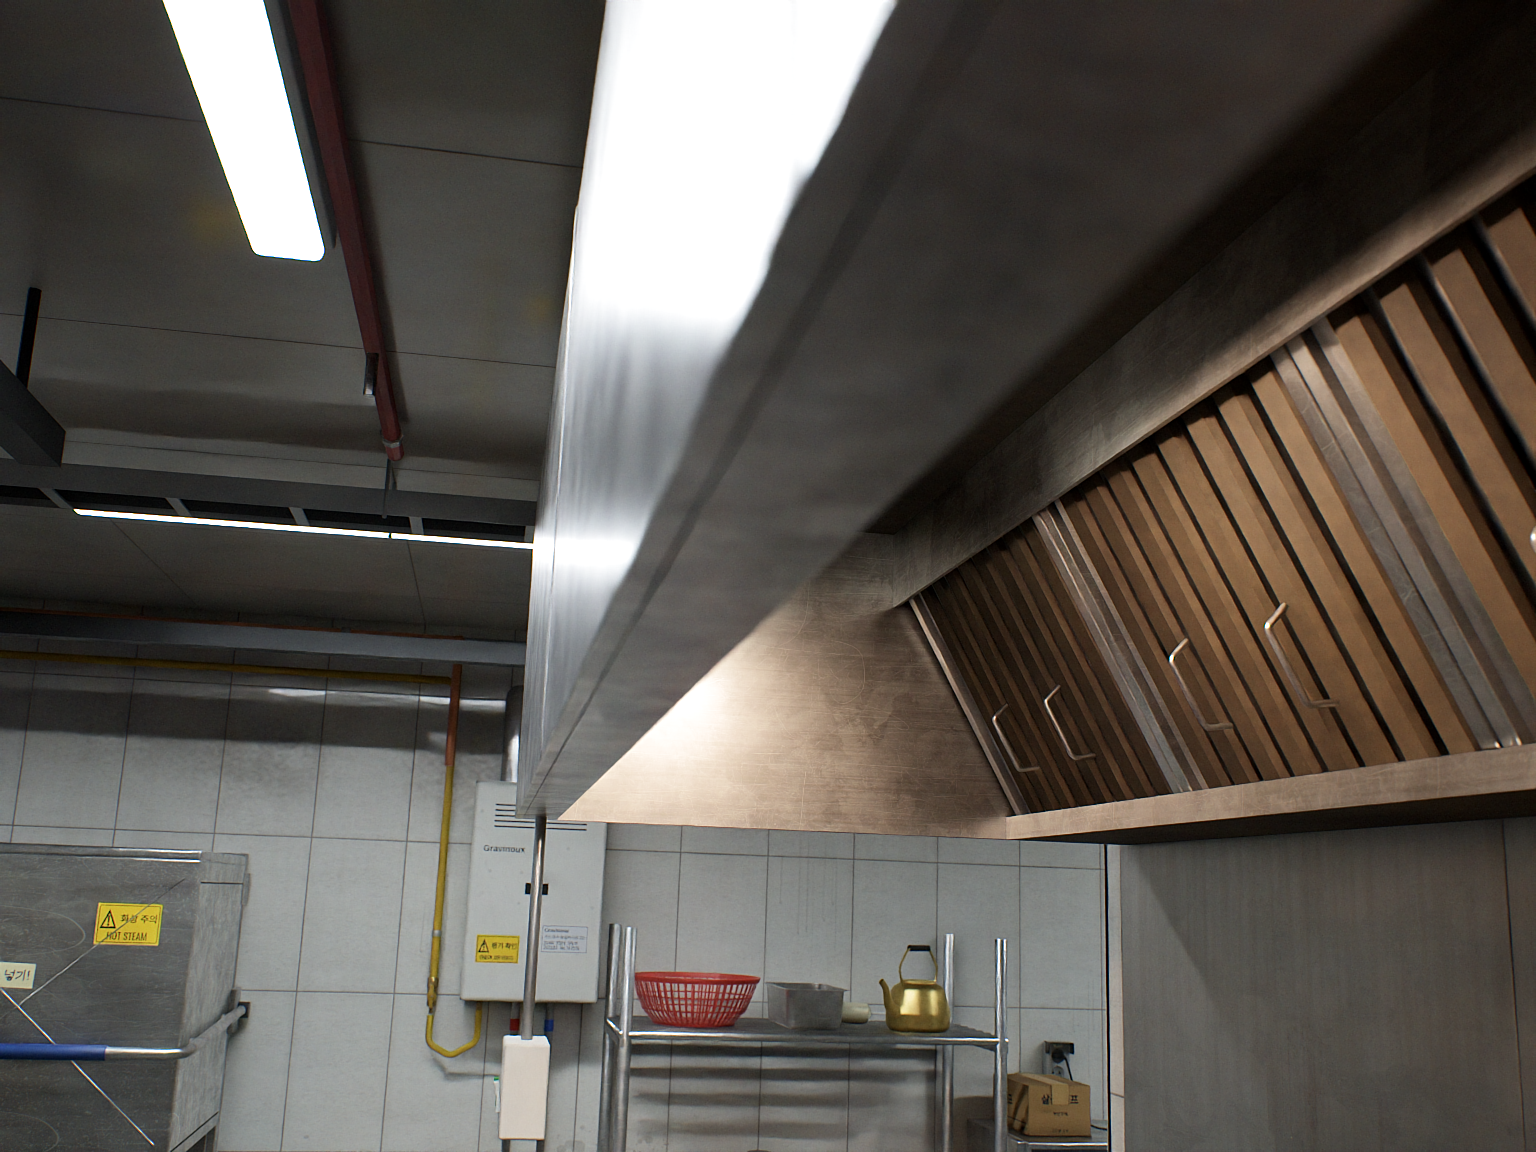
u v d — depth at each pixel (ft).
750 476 1.223
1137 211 0.738
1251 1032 6.284
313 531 9.503
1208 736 5.422
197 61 4.098
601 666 2.268
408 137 4.804
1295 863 6.039
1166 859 7.185
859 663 7.519
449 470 8.606
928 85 0.633
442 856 13.096
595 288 2.777
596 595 2.065
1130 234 0.763
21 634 10.915
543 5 4.064
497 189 5.139
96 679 13.017
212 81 4.198
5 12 4.186
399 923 13.079
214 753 13.077
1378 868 5.476
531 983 6.641
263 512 8.583
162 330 6.569
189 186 5.197
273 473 8.799
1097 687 6.031
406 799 13.303
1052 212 0.742
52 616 10.960
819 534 1.407
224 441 8.193
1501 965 4.781
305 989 12.826
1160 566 5.133
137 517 9.297
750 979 12.339
